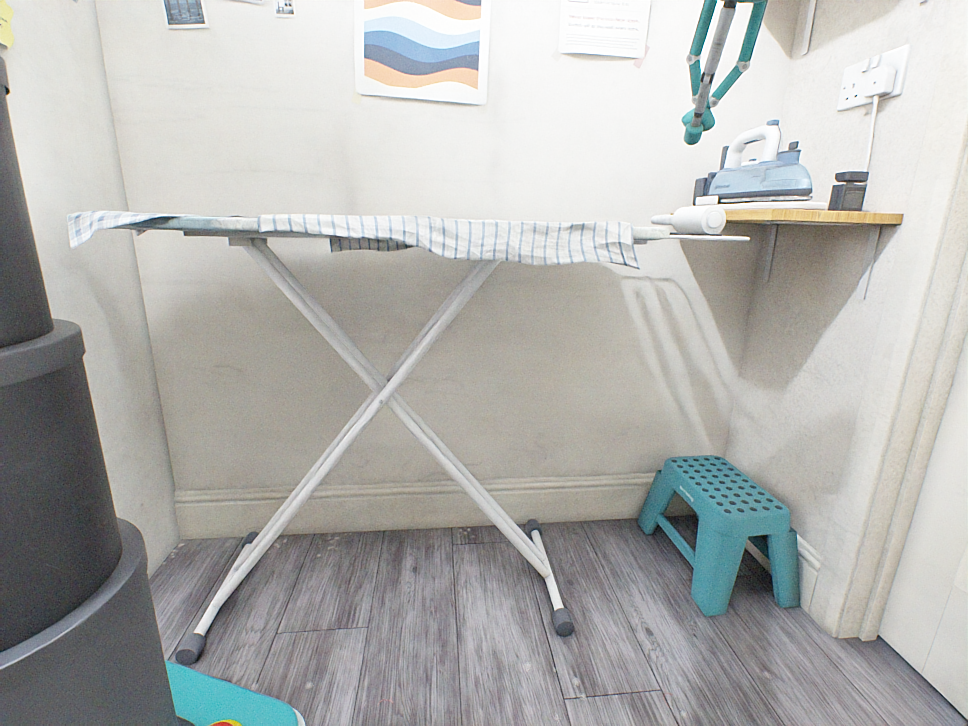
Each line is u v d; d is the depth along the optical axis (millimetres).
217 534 1302
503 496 1371
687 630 1043
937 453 901
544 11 1070
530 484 1375
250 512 1296
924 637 925
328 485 1315
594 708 869
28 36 805
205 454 1257
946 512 885
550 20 1076
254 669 928
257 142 1076
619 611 1091
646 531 1363
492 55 1082
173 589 1122
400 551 1274
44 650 253
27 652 248
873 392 928
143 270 1120
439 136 1115
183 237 1111
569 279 1242
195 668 927
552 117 1132
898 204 890
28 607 254
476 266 1022
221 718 444
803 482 1129
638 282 1265
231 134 1065
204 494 1276
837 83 1022
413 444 1316
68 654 264
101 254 992
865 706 882
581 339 1289
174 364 1186
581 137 1151
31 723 253
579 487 1399
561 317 1267
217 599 1036
